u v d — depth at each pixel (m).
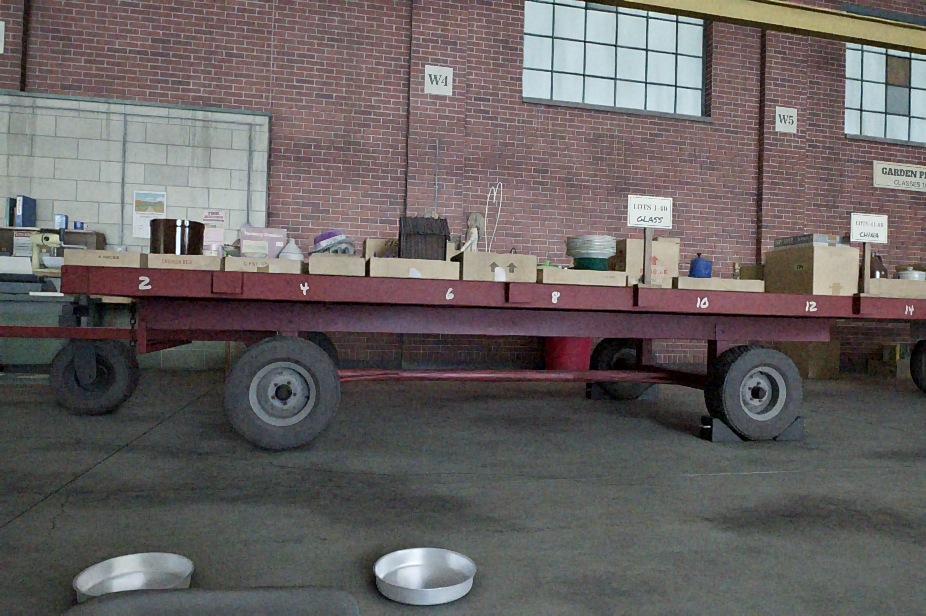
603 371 4.073
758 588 1.501
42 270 5.443
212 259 2.495
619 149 7.295
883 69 8.282
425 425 3.566
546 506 2.116
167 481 2.272
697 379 3.880
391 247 3.041
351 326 3.253
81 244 5.802
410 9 6.754
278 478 2.364
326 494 2.180
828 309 3.114
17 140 5.866
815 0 7.853
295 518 1.919
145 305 3.038
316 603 0.892
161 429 3.216
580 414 4.123
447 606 1.372
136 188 6.099
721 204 7.594
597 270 2.873
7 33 5.838
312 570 1.539
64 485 2.179
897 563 1.672
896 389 6.225
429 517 1.968
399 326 3.306
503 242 7.009
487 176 6.959
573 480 2.461
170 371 6.021
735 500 2.239
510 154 7.013
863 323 8.061
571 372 4.016
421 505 2.089
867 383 6.783
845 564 1.660
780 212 7.658
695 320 3.679
